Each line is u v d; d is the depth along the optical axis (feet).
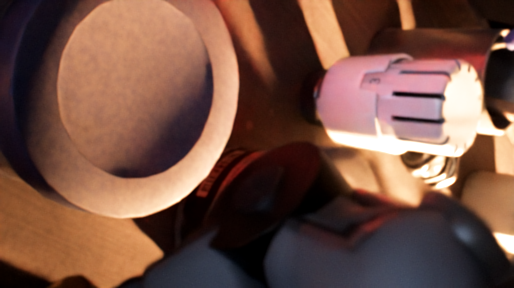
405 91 1.109
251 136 1.163
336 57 1.352
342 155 1.027
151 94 0.725
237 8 1.113
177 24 0.748
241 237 0.165
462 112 1.140
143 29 0.710
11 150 0.626
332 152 1.005
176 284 0.170
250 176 0.183
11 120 0.605
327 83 1.191
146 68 0.717
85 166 0.663
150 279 0.173
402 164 1.603
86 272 0.912
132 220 0.969
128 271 0.969
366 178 1.088
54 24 0.626
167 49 0.739
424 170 1.542
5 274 0.819
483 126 1.338
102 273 0.934
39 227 0.852
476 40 1.325
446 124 1.094
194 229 1.001
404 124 1.114
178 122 0.759
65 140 0.643
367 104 1.135
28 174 0.639
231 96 0.823
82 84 0.656
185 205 1.021
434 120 1.114
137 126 0.713
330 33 1.330
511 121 1.428
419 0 1.616
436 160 1.550
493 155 2.062
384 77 1.144
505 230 1.795
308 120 1.273
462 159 1.879
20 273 0.835
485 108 1.301
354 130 1.171
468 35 1.350
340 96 1.168
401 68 1.143
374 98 1.128
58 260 0.877
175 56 0.748
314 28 1.287
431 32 1.405
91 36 0.660
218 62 0.801
